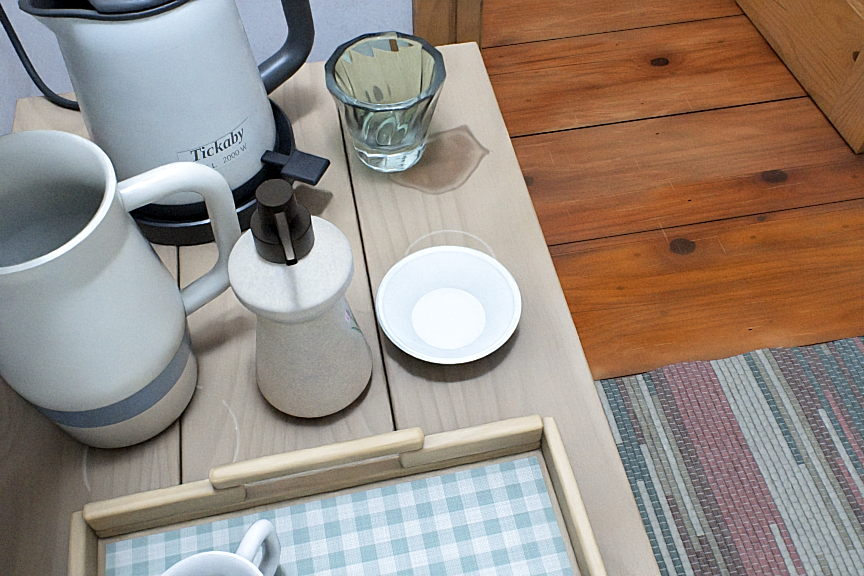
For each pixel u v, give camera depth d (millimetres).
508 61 1831
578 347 570
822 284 1469
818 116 1718
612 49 1851
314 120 704
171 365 494
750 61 1821
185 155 575
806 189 1600
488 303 581
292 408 521
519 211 642
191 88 544
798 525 1211
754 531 1207
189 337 521
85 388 457
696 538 1201
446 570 475
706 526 1211
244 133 595
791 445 1284
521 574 474
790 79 1785
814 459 1271
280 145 668
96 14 497
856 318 1426
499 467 512
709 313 1435
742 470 1261
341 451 472
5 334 424
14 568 486
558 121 1718
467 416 540
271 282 440
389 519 493
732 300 1451
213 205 474
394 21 1065
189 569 399
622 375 1365
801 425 1304
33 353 433
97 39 510
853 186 1603
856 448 1281
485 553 481
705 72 1802
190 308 522
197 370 562
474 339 568
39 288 399
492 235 628
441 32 1065
